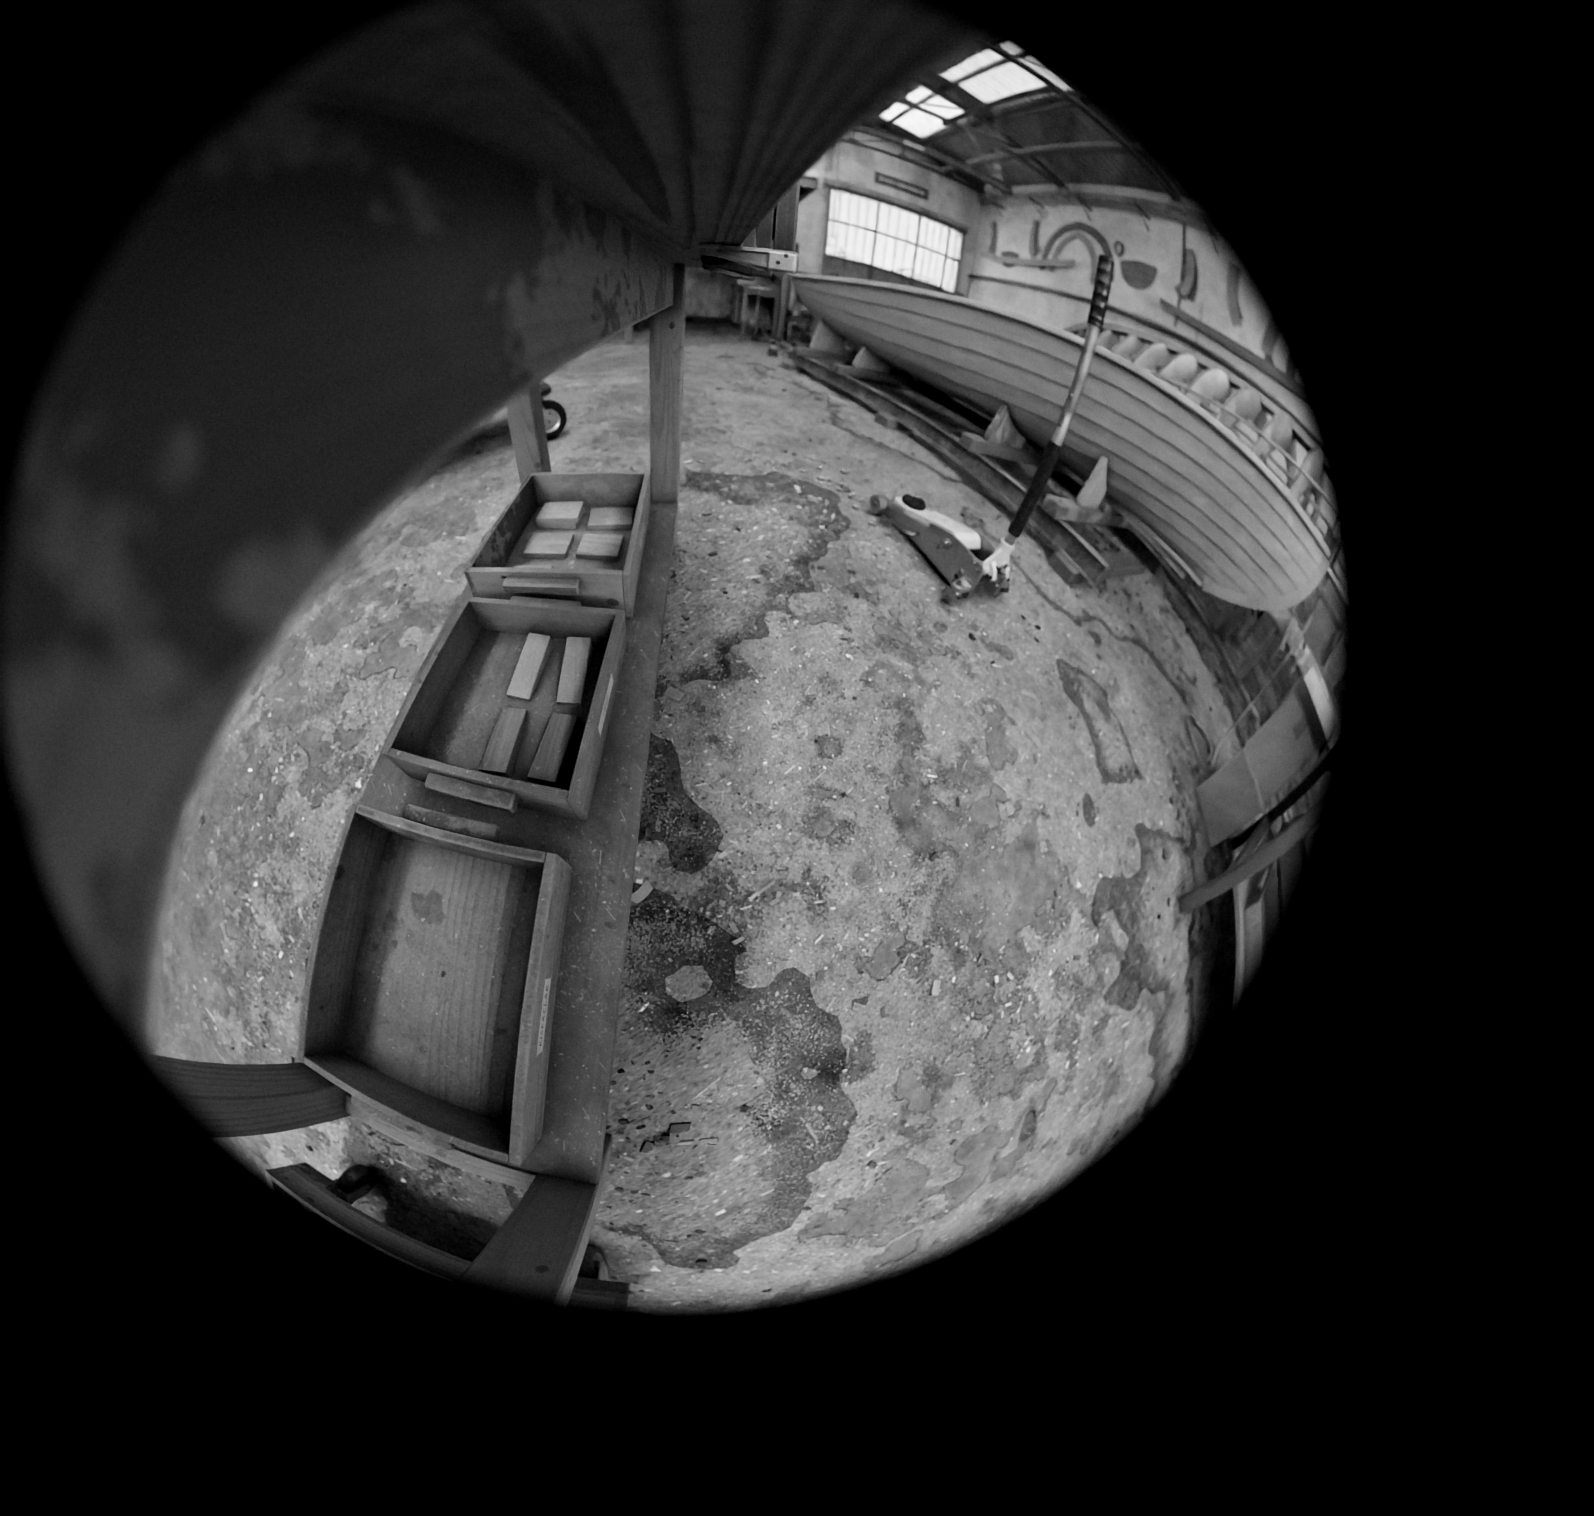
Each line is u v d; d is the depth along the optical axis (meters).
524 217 0.082
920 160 3.696
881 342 2.047
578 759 0.446
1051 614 1.030
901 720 0.779
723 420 2.001
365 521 0.060
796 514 1.323
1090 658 0.889
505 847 0.361
